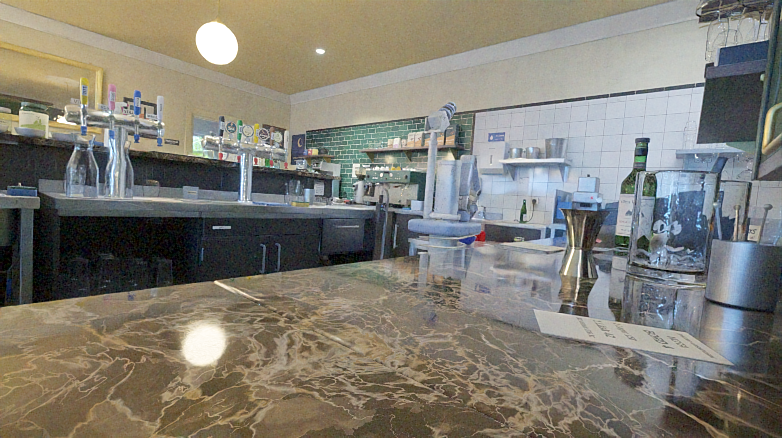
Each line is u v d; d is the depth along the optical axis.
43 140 1.609
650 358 0.206
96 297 0.242
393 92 4.935
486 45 3.878
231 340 0.189
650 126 3.030
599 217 0.447
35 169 1.661
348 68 4.877
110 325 0.197
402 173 4.129
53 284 1.323
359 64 4.701
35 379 0.140
